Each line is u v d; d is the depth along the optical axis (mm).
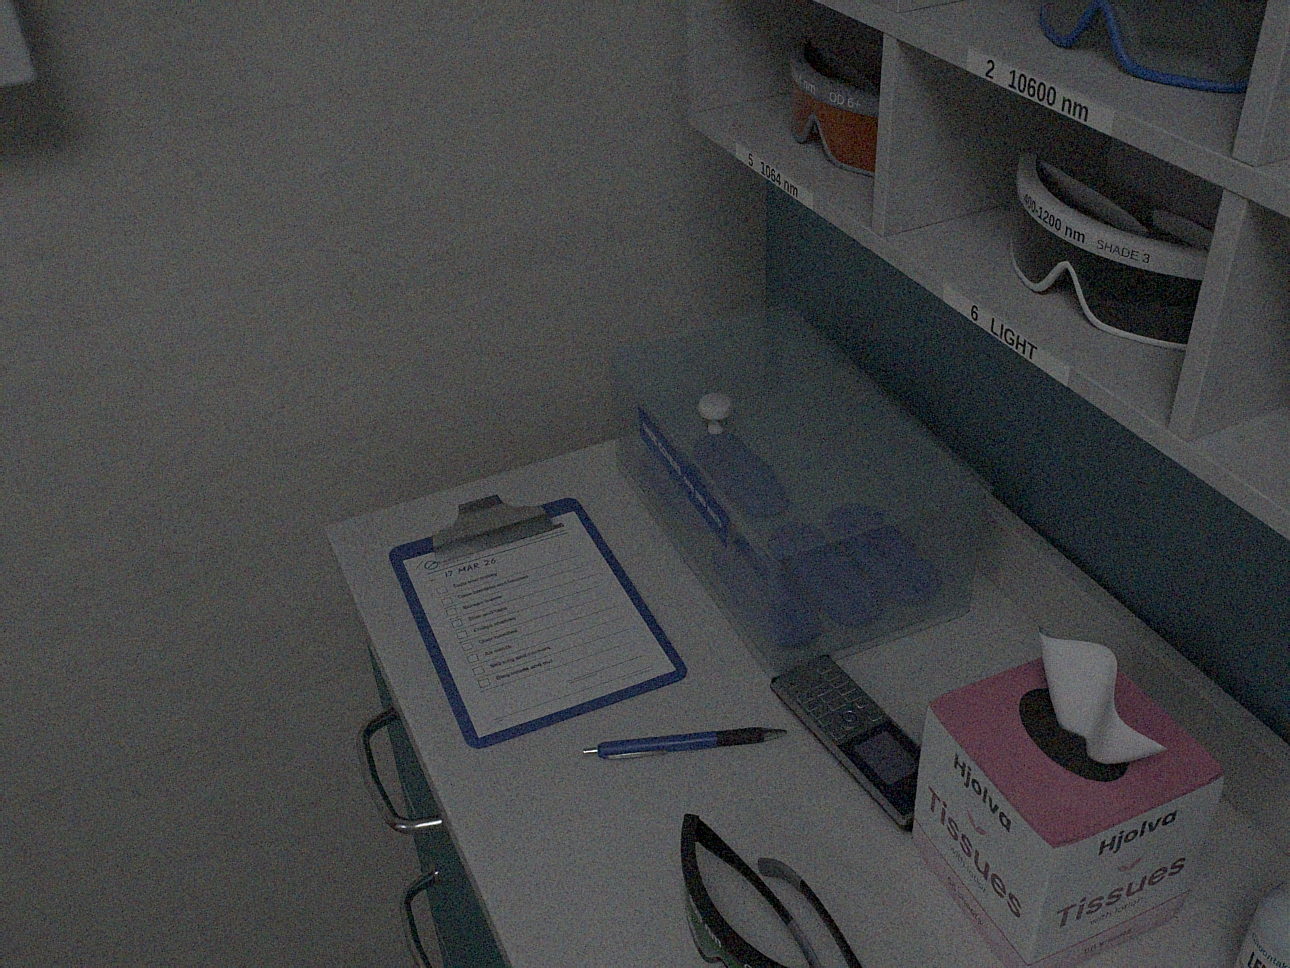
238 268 1021
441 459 1202
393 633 966
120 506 1085
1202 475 547
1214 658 823
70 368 1005
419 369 1141
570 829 810
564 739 872
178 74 926
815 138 853
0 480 1028
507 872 785
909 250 712
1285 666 769
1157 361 606
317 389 1108
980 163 729
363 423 1145
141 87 920
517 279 1136
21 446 1021
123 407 1040
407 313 1107
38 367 994
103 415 1037
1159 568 847
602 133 1097
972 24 634
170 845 1307
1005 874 686
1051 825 644
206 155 965
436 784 845
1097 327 635
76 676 1154
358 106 995
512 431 1220
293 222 1021
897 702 885
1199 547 807
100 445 1049
